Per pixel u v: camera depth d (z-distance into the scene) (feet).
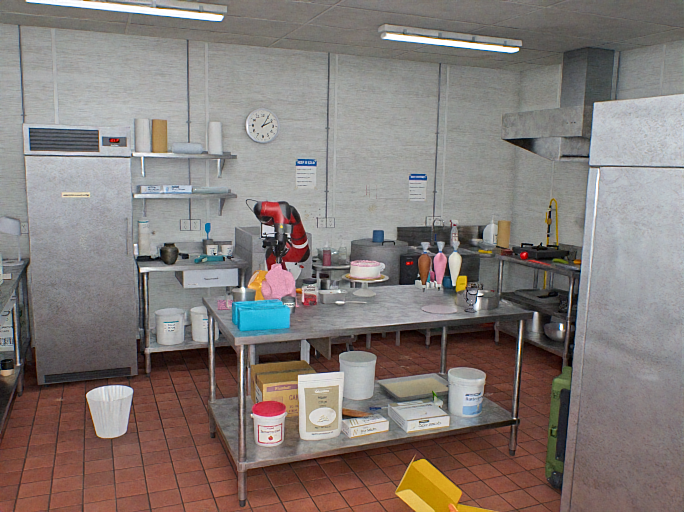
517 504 10.485
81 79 16.541
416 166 20.729
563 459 10.799
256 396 12.284
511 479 11.329
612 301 6.890
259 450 10.550
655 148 6.281
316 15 14.198
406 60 20.009
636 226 6.543
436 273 13.014
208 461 11.749
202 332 16.760
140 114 17.236
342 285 20.369
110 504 10.188
